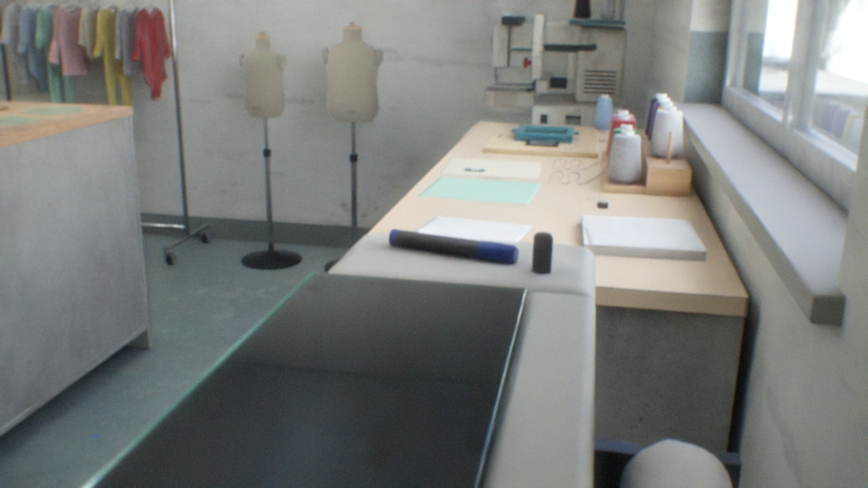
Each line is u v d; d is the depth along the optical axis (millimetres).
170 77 4306
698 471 627
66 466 2309
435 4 3946
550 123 3149
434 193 1727
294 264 4082
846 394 771
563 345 599
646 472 641
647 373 1220
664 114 1799
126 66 3914
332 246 4399
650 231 1399
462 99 4049
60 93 4452
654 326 1198
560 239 1410
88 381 2823
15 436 2460
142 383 2816
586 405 513
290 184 4345
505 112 3774
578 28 3181
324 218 4362
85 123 2602
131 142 2875
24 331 2385
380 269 761
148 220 4566
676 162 1785
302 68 4158
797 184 1292
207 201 4464
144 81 4340
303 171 4311
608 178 1831
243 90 4250
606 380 1235
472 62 3990
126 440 2452
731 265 1284
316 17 4072
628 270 1253
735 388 1302
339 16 4049
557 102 3240
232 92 4264
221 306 3531
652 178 1735
